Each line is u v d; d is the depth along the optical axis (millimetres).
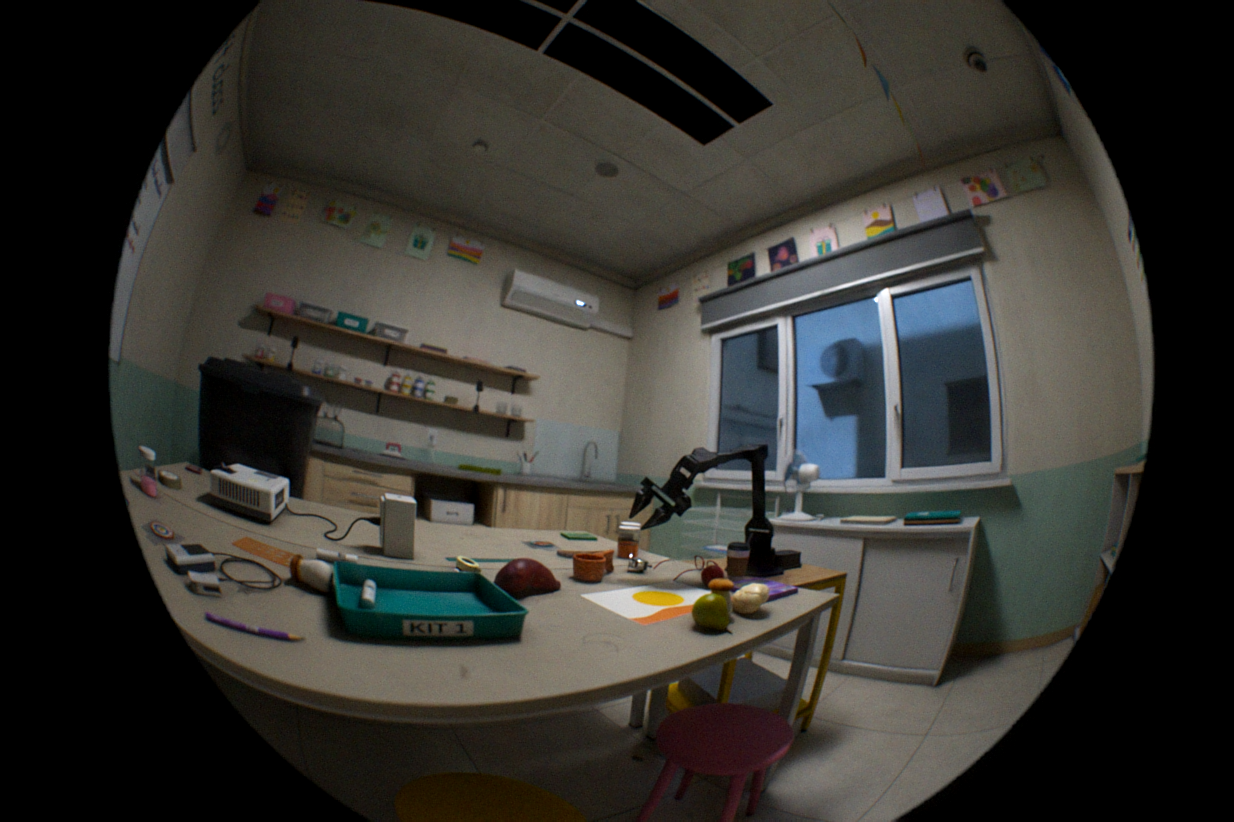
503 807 287
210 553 294
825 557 1719
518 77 1823
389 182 2708
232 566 348
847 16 1137
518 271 3346
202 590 204
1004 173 1402
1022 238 1343
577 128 2258
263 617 277
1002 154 1389
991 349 1514
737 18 1348
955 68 1116
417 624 433
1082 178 815
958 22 790
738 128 2128
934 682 968
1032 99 893
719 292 3159
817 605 739
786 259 2775
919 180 1951
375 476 2128
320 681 225
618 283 4219
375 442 2618
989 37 725
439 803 242
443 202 3052
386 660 342
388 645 384
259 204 2045
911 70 1302
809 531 1830
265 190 2071
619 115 2132
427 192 2896
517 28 1461
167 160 535
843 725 925
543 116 2144
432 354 2845
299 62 1227
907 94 1481
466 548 1073
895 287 2072
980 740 327
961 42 914
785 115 1944
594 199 3014
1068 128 696
